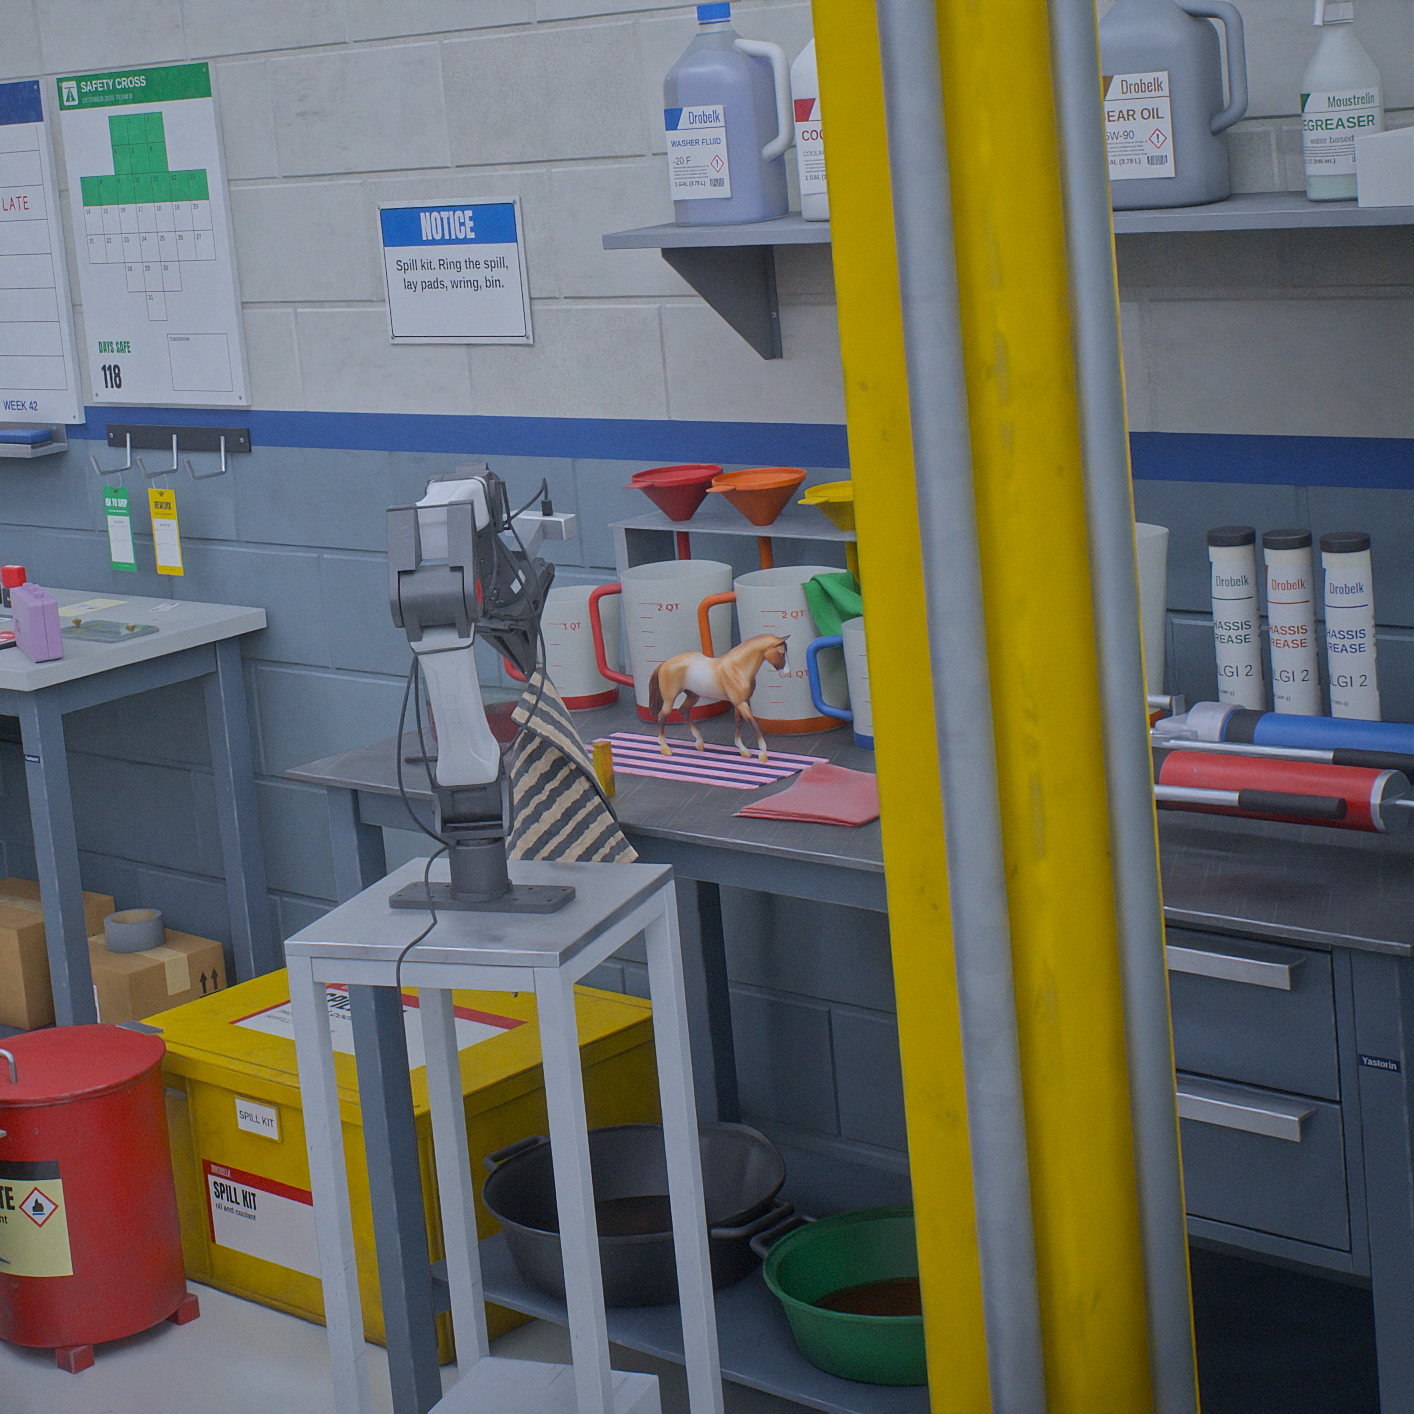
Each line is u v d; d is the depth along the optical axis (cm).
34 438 559.2
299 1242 455.9
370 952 328.9
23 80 554.5
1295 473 377.3
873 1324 366.6
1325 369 372.0
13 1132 446.3
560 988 319.3
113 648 504.7
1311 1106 303.8
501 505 351.5
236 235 517.3
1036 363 119.3
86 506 560.8
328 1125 334.9
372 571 505.9
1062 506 120.7
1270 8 369.6
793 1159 444.9
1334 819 312.9
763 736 396.7
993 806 119.8
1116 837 121.5
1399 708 372.2
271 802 535.2
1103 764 123.0
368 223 493.5
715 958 451.8
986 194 117.3
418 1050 458.1
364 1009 408.5
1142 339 390.5
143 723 558.8
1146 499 393.7
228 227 517.0
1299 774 315.9
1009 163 117.9
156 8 523.1
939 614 118.9
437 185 479.8
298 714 525.9
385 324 493.8
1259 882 312.6
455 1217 363.7
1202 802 320.4
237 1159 463.9
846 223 122.4
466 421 483.6
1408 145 333.0
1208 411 384.9
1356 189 348.1
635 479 433.3
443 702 330.8
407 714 505.3
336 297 501.4
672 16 439.5
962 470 118.0
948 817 120.2
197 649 521.3
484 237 473.2
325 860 526.9
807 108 400.3
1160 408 390.0
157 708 554.9
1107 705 120.8
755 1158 421.9
